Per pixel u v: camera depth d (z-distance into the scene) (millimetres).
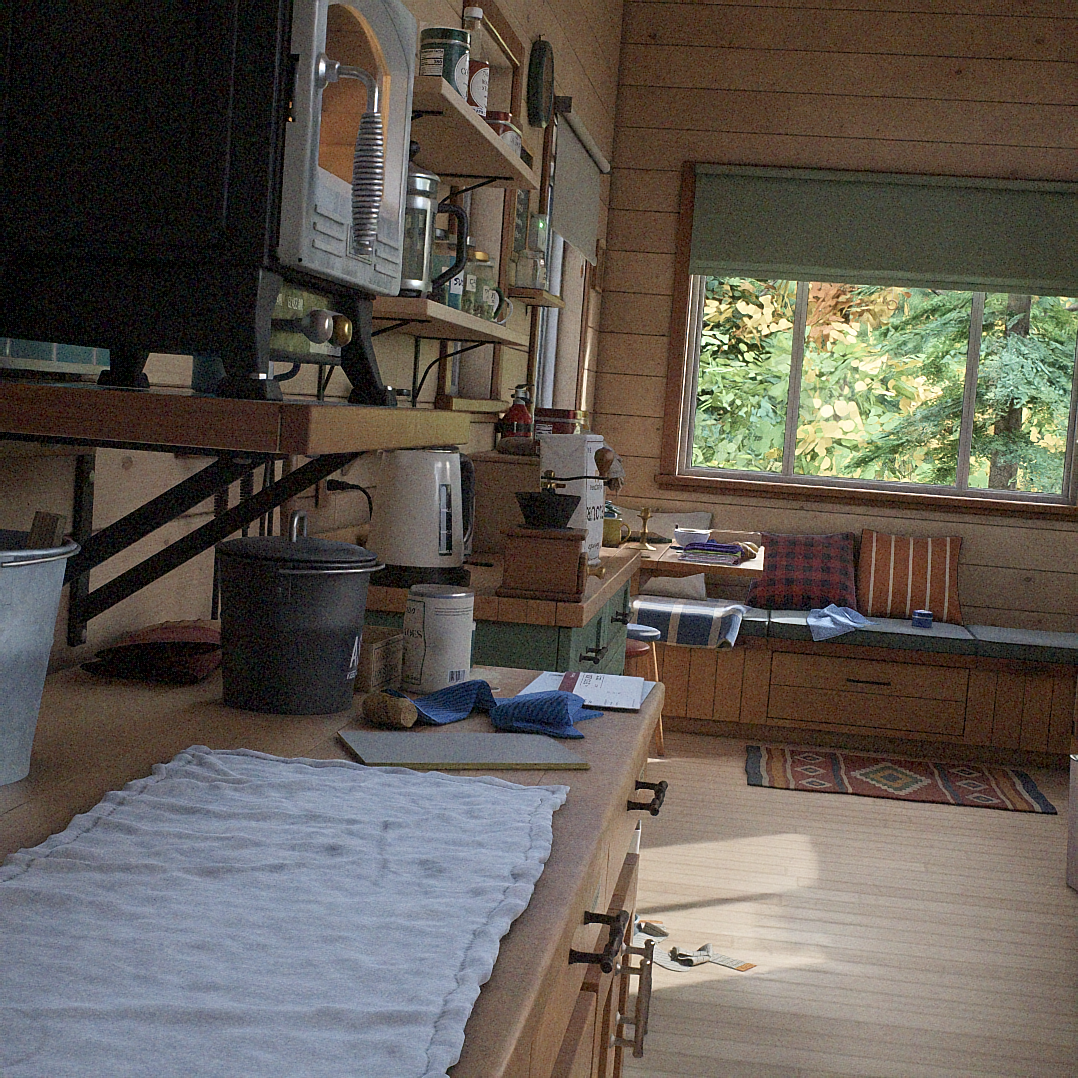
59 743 1432
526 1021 877
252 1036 800
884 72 6639
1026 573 6694
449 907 1024
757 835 4863
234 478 1437
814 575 6576
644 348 6848
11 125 1245
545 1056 1099
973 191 6595
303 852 1126
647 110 6781
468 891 1065
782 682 6243
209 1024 814
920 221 6626
